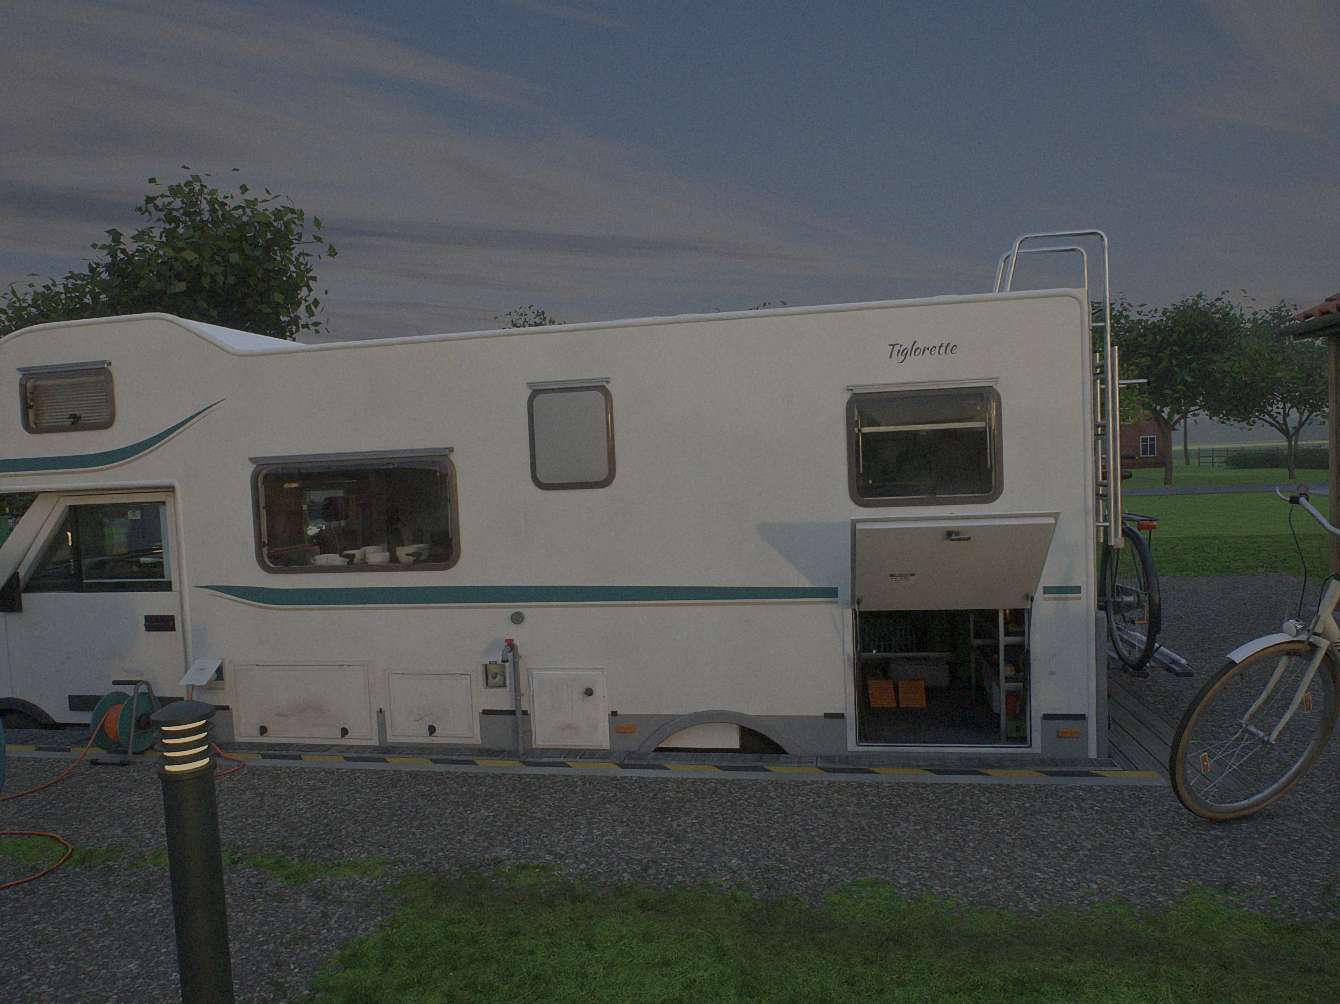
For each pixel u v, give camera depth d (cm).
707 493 385.9
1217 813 290.3
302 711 428.4
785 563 381.4
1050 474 359.3
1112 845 280.0
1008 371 360.0
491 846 301.8
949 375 364.3
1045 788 330.2
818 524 377.9
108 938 247.7
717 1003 208.1
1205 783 326.3
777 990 212.1
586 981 219.4
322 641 424.8
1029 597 347.7
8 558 471.7
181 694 455.9
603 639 398.6
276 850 304.6
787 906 252.4
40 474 449.5
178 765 192.1
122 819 337.5
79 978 227.4
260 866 292.3
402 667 417.8
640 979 219.4
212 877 195.7
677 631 392.0
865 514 374.0
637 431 390.0
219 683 442.0
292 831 320.8
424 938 243.0
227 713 437.1
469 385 403.2
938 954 224.0
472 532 407.2
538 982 219.8
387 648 418.6
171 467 434.7
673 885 268.2
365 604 419.3
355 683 422.1
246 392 424.5
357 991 218.5
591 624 399.2
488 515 405.2
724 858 285.1
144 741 416.4
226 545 431.5
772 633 384.3
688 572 389.5
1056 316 355.3
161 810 345.8
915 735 399.1
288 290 2349.9
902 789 336.6
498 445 402.3
